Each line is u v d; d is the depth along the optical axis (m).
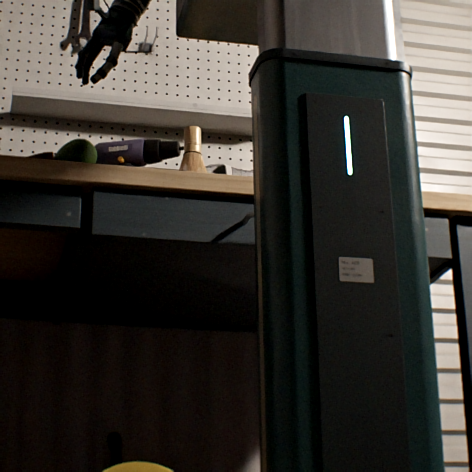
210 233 1.835
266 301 1.366
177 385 2.314
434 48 2.801
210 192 1.858
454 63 2.786
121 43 1.976
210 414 2.302
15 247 2.098
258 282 1.410
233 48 2.673
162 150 2.232
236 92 2.622
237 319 2.258
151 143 2.237
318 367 1.314
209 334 2.377
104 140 2.490
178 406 2.296
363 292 1.369
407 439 1.298
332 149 1.447
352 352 1.331
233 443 2.296
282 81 1.478
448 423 2.367
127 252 1.880
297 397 1.295
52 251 2.119
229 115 2.479
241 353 2.375
